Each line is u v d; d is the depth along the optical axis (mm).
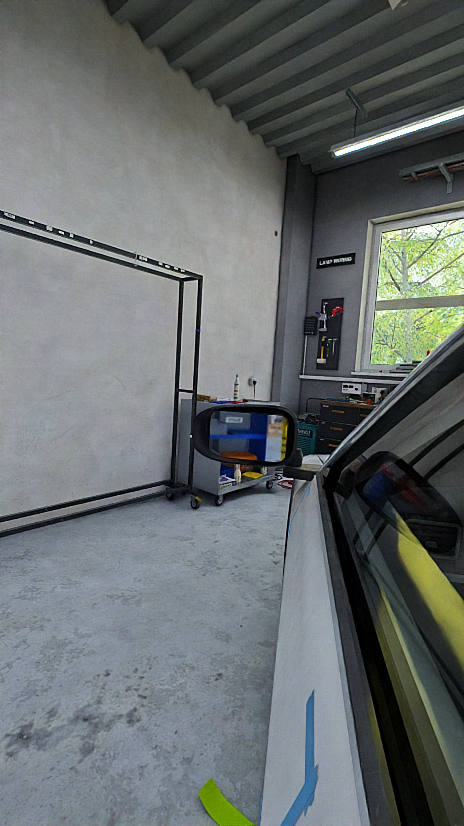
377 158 4459
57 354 2828
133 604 1986
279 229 4708
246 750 1254
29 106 2515
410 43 3011
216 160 3805
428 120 3217
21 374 2655
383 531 504
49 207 2676
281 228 4737
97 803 1077
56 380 2843
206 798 1091
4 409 2598
